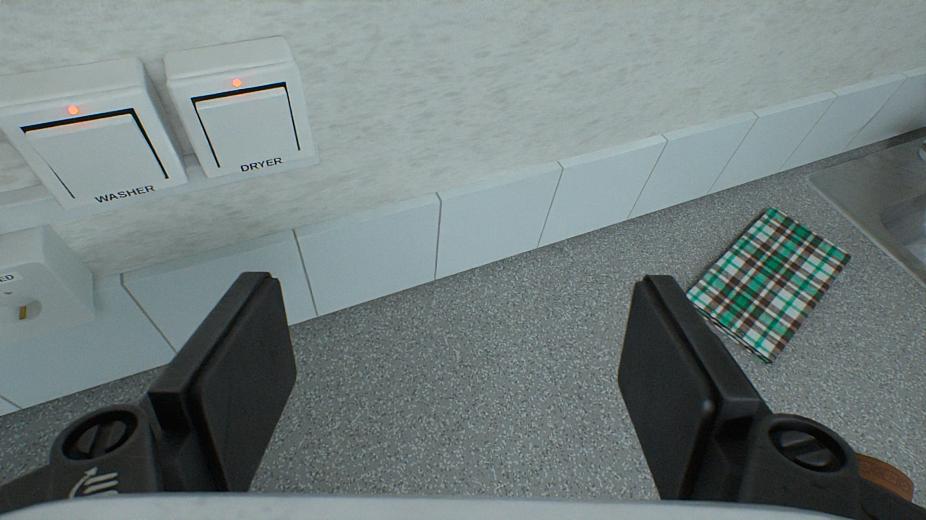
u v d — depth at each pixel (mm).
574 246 698
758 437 72
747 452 77
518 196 582
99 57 313
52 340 459
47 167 311
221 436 86
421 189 526
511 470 514
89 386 530
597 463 524
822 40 615
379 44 382
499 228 617
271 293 108
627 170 634
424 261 605
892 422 577
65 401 521
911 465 548
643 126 601
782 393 588
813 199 793
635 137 611
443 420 539
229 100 318
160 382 79
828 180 820
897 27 662
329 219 505
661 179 687
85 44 305
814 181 813
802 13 560
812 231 736
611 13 450
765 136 714
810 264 697
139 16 305
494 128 501
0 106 284
